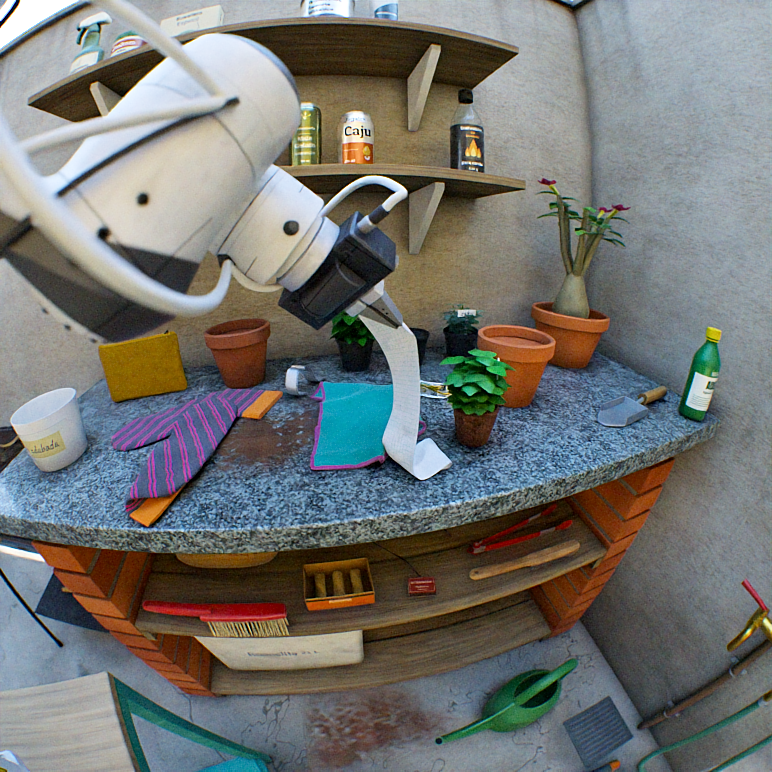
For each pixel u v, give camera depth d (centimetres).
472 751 51.8
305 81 52.2
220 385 62.4
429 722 61.8
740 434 40.9
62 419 33.9
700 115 33.1
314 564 60.2
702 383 42.7
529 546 67.0
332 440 44.0
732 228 36.7
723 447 45.1
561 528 69.5
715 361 40.4
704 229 43.5
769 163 23.2
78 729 11.5
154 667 52.0
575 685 64.5
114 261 6.5
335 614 53.8
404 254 72.7
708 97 28.9
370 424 45.0
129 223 9.9
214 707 60.0
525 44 53.3
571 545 61.5
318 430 45.9
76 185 7.6
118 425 47.0
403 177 48.5
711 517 46.2
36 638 55.0
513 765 45.4
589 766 38.2
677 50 28.6
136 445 41.2
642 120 48.3
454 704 66.6
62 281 8.6
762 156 24.0
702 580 44.8
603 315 68.0
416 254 73.2
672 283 55.4
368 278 26.8
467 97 49.4
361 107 57.1
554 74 57.8
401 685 73.6
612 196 66.8
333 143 59.7
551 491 36.8
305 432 47.0
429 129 61.6
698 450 51.7
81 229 5.3
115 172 8.8
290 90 12.4
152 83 8.6
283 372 68.2
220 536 29.7
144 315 12.3
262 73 10.7
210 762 42.9
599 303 80.6
